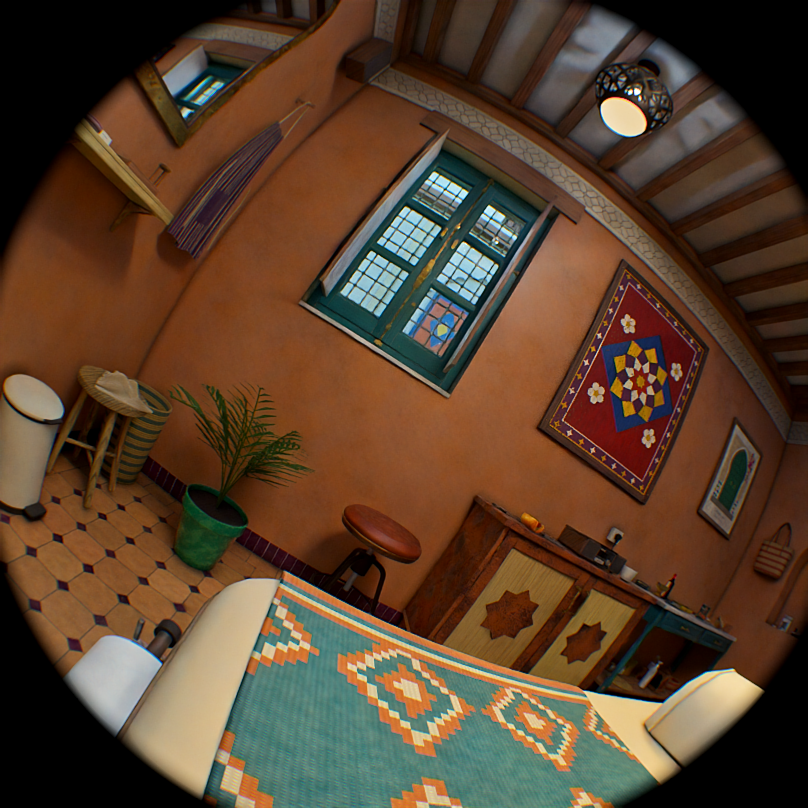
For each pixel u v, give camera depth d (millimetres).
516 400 1869
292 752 125
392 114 1744
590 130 1736
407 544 1409
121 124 620
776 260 1512
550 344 1890
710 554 2131
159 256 1265
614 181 1896
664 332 1990
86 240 805
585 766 193
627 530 1993
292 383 1720
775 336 2033
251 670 169
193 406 1112
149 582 993
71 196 628
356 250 1735
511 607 1472
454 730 204
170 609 955
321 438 1745
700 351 2042
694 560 2104
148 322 1464
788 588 1678
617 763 203
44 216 569
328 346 1740
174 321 1624
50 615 535
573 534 1717
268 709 147
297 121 1381
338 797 107
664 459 1994
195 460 1659
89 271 903
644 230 1980
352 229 1739
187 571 1212
